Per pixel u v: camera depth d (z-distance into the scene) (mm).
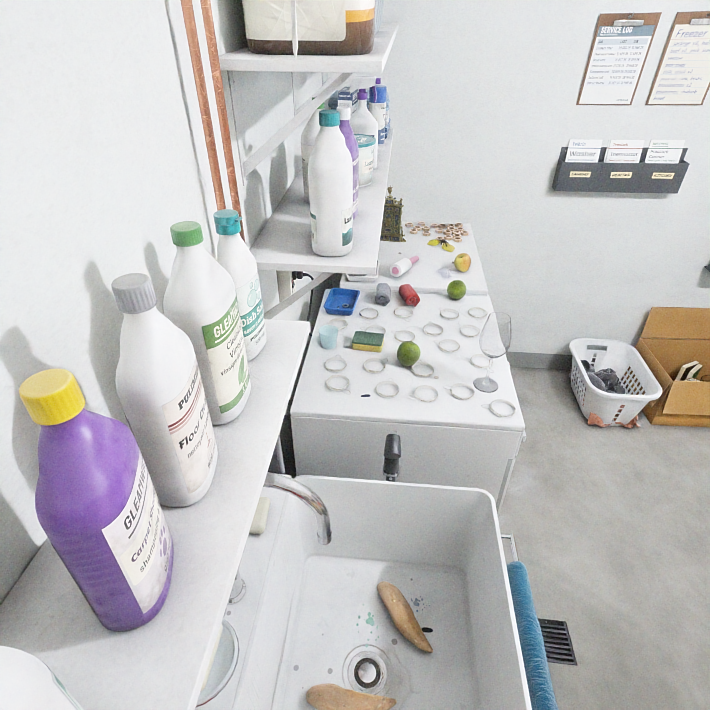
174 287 525
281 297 1445
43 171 469
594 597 1820
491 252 2535
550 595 1824
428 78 2101
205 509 526
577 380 2658
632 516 2102
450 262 2034
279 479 740
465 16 1965
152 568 411
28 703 265
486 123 2182
